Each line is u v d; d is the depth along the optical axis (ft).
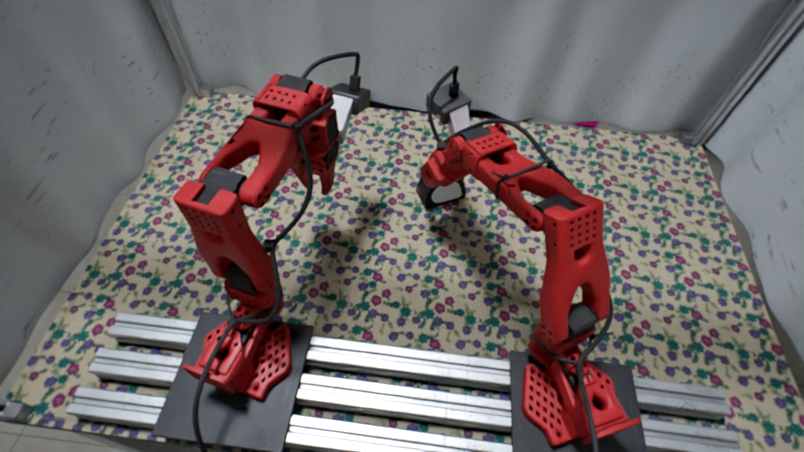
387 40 2.496
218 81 2.872
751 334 1.993
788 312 1.983
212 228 1.242
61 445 3.780
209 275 2.110
